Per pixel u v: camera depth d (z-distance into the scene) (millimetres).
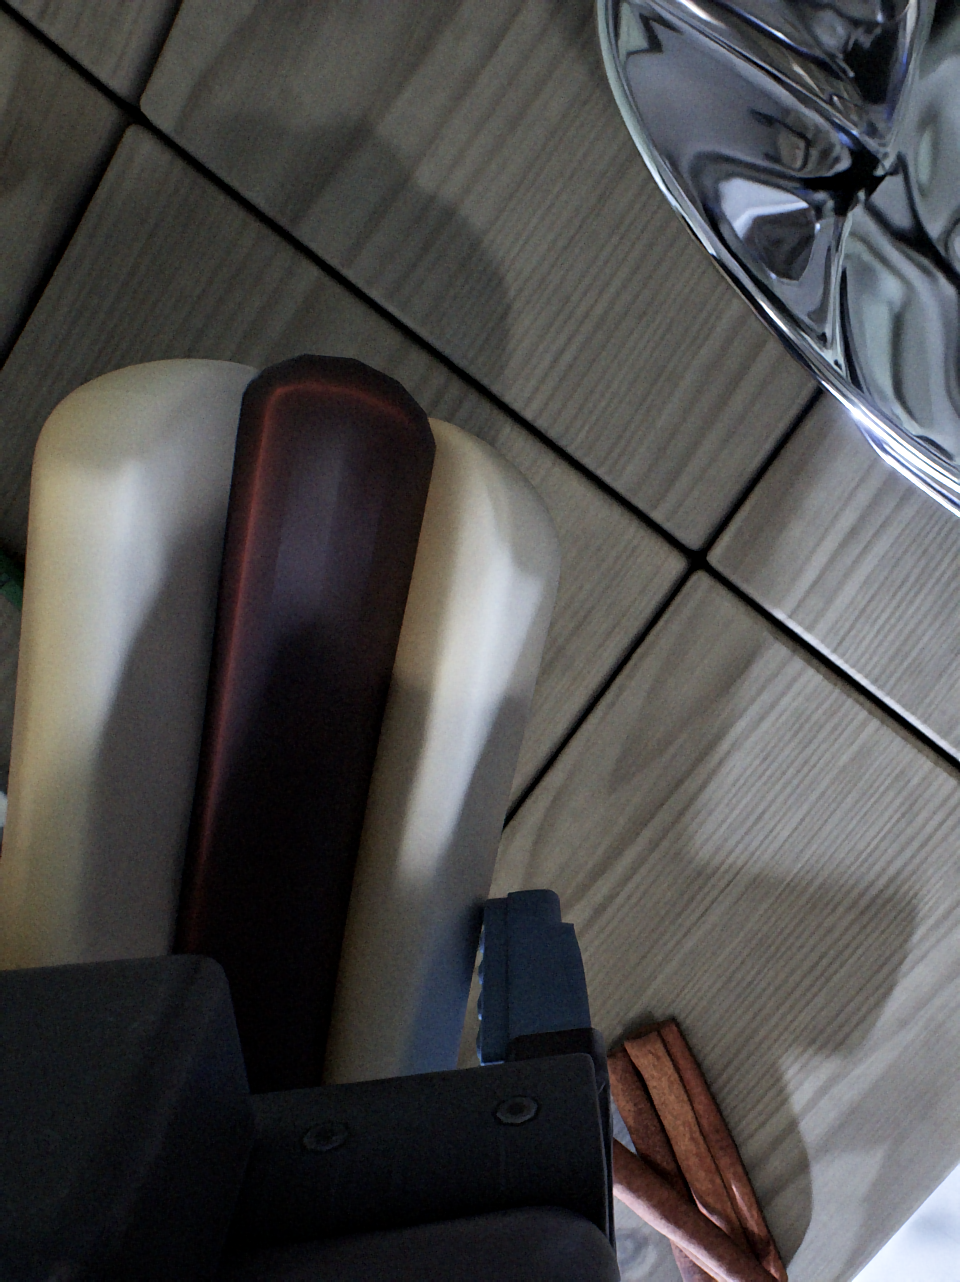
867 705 258
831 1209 289
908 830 264
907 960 272
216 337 244
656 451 246
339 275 249
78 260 241
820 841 266
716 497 248
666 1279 296
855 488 246
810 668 256
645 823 266
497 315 240
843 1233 291
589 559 252
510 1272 90
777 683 257
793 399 242
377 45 229
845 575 251
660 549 251
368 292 241
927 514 247
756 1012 277
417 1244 93
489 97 231
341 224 237
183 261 240
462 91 230
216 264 240
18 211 240
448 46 229
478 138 232
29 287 244
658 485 248
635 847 268
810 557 250
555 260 237
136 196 238
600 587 253
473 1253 92
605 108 230
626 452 246
